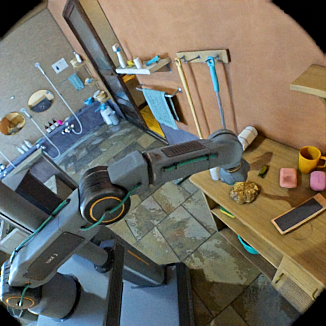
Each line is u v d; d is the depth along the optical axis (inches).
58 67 129.87
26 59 116.11
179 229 62.17
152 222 68.68
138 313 40.22
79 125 153.57
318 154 24.46
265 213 25.36
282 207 24.78
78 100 149.03
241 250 46.41
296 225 21.86
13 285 14.95
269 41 21.81
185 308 38.89
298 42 18.47
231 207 28.31
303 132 26.81
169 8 31.78
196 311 43.80
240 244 47.55
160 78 54.73
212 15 25.96
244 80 30.26
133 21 44.38
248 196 27.32
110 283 21.08
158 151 15.59
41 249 14.01
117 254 24.25
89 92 150.51
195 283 48.74
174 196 72.69
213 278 47.70
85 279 22.39
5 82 115.54
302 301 26.29
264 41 22.42
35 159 65.51
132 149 110.18
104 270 21.90
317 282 17.27
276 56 22.53
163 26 37.05
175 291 40.61
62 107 145.10
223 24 25.68
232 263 48.26
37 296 16.37
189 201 68.17
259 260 42.88
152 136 110.53
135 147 110.32
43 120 141.96
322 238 19.76
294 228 22.25
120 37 56.73
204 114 48.31
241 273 45.60
